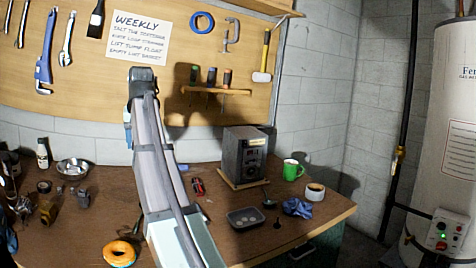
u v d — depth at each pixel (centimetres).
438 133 92.0
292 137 148.6
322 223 70.0
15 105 37.1
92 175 55.5
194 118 99.6
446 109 90.8
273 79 137.8
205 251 22.4
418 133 149.9
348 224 169.9
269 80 124.5
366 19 204.6
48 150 47.3
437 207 79.2
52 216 23.7
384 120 172.2
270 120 135.6
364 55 198.9
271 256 52.0
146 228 21.4
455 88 88.4
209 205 68.3
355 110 194.1
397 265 81.4
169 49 92.0
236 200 76.3
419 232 82.2
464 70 86.0
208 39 106.2
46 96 49.8
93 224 34.0
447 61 95.8
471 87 82.1
